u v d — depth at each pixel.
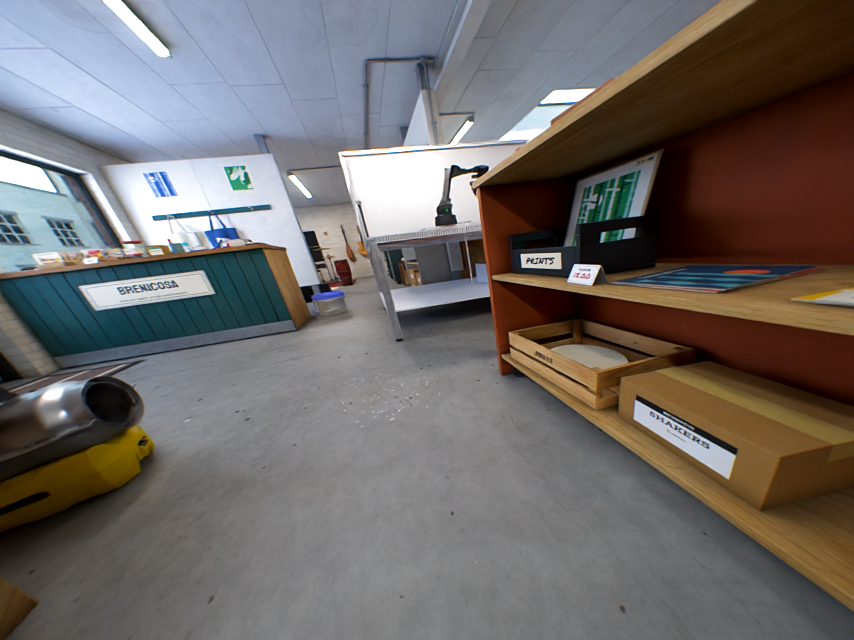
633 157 0.637
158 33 1.570
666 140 0.547
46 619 0.414
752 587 0.347
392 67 2.111
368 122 2.909
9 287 1.687
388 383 1.038
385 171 2.197
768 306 0.271
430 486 0.559
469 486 0.547
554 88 2.724
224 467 0.696
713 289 0.343
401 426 0.767
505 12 1.743
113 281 1.782
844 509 0.340
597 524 0.445
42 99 1.960
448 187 1.483
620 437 0.503
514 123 3.418
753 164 0.456
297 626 0.368
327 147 3.393
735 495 0.374
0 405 0.577
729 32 0.242
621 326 0.802
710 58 0.279
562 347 0.832
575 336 0.914
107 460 0.641
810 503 0.352
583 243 0.545
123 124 2.378
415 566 0.420
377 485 0.579
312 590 0.406
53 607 0.429
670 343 0.639
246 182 2.957
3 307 1.714
